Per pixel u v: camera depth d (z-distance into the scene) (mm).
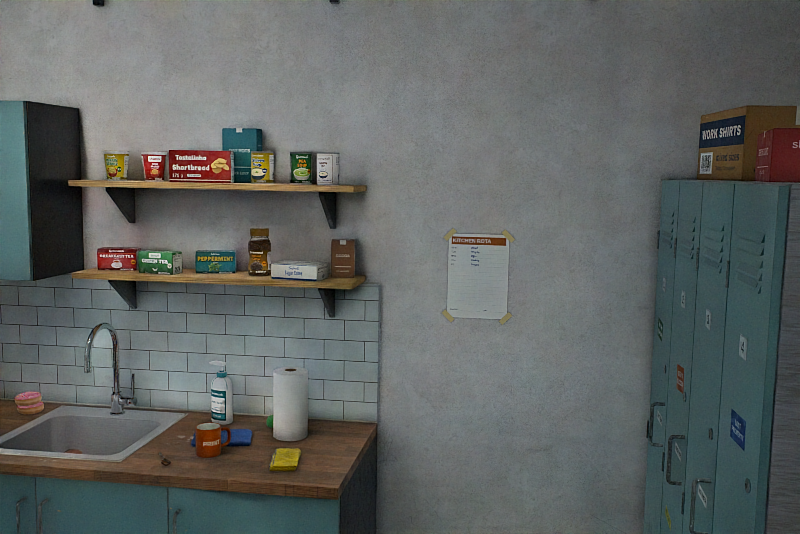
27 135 2654
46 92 2962
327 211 2748
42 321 3063
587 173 2702
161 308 2983
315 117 2820
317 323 2898
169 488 2409
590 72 2662
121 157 2802
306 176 2750
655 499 2561
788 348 1451
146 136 2923
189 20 2849
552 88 2687
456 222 2788
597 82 2663
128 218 2928
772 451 1477
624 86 2651
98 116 2942
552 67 2679
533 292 2776
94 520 2460
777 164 1799
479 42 2705
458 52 2720
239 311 2938
